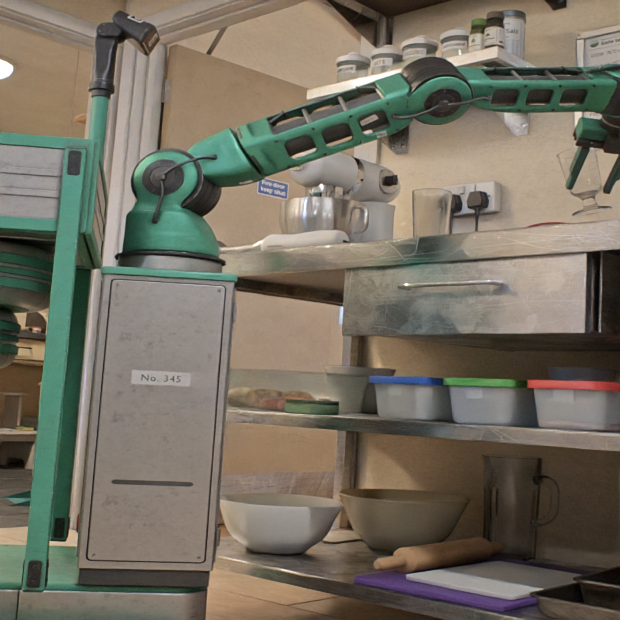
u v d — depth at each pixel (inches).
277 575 73.68
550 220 89.74
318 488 154.11
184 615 58.09
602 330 60.66
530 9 94.25
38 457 55.31
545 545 85.69
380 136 63.84
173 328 59.28
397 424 68.20
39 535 54.84
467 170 96.64
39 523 54.91
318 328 155.80
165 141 137.84
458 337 70.82
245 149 62.85
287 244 79.28
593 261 60.94
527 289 61.73
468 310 64.46
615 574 64.85
